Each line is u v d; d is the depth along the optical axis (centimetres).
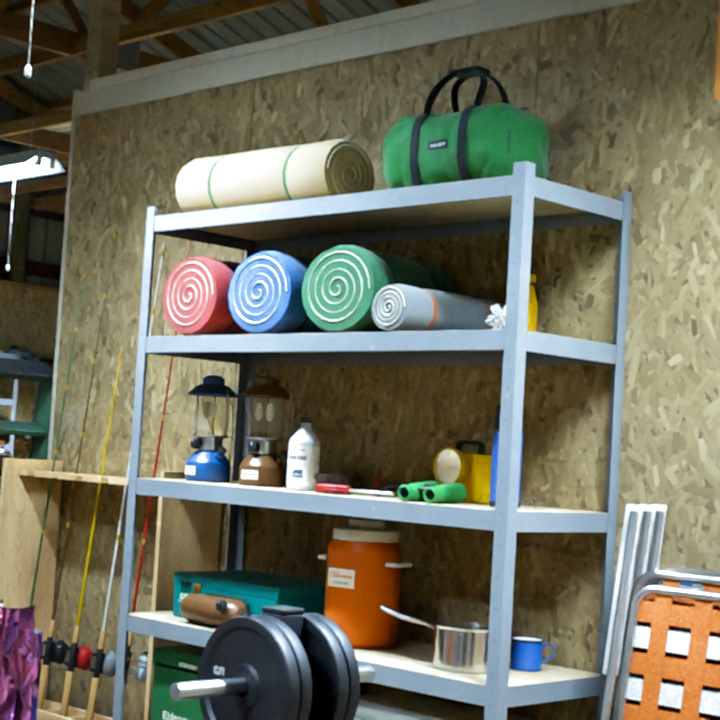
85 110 569.7
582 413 396.1
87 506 550.2
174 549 479.9
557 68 411.9
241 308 429.7
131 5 1138.9
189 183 459.2
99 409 550.1
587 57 404.9
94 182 564.7
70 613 552.1
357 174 431.3
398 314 383.0
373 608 403.6
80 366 561.0
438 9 442.8
